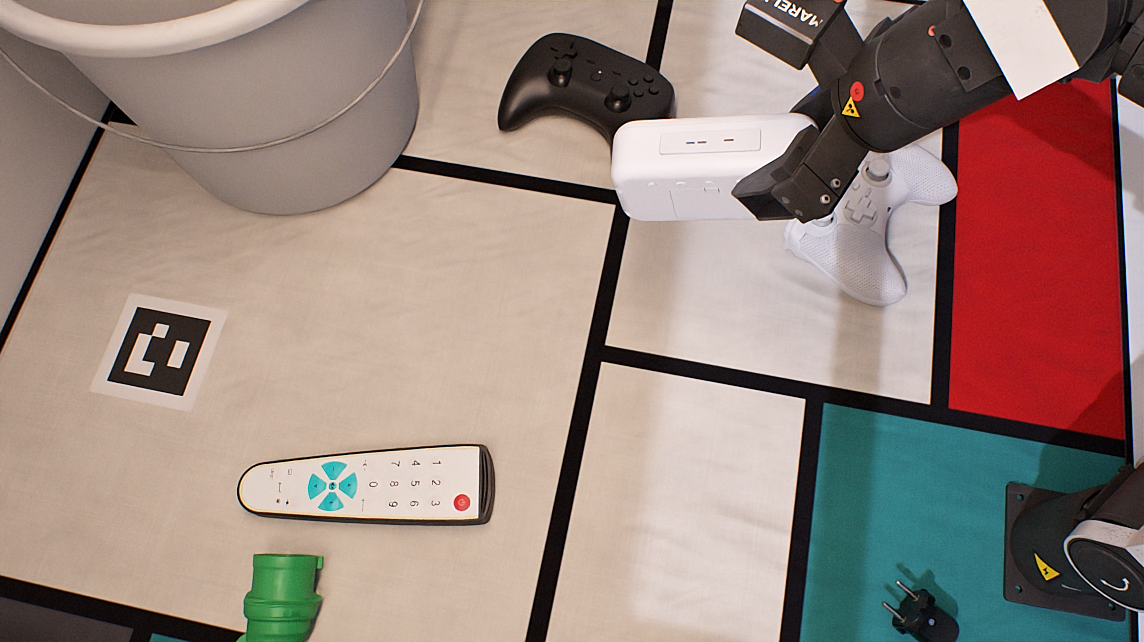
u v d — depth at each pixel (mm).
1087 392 672
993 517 637
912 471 650
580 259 719
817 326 695
